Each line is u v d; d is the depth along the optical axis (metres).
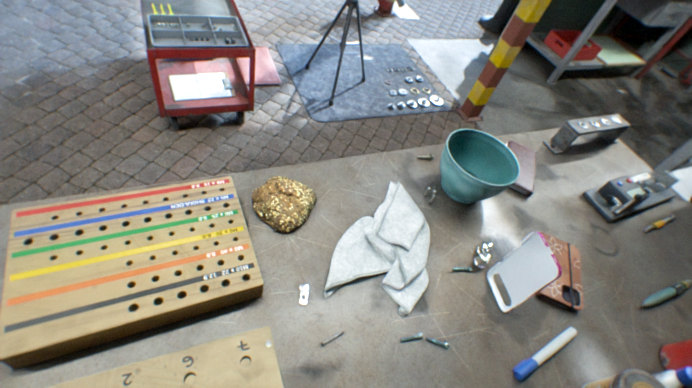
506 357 0.603
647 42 3.803
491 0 4.356
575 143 1.067
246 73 2.339
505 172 0.796
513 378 0.584
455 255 0.712
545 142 1.023
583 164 1.008
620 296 0.741
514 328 0.641
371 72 2.737
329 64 2.677
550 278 0.560
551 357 0.622
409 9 3.636
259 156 1.967
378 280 0.640
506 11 3.539
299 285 0.601
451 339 0.601
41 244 0.509
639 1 3.213
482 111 2.754
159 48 1.574
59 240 0.518
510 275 0.643
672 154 1.050
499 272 0.671
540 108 2.982
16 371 0.448
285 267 0.615
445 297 0.648
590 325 0.680
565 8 3.483
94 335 0.462
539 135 1.050
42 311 0.458
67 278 0.489
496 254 0.737
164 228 0.565
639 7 3.220
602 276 0.764
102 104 1.947
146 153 1.811
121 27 2.403
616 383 0.533
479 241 0.748
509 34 2.208
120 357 0.482
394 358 0.561
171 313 0.499
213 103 1.950
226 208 0.612
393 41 3.136
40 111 1.827
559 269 0.540
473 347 0.601
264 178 0.725
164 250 0.543
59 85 1.963
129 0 2.622
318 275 0.620
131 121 1.918
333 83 2.536
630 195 0.864
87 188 1.622
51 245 0.510
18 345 0.431
